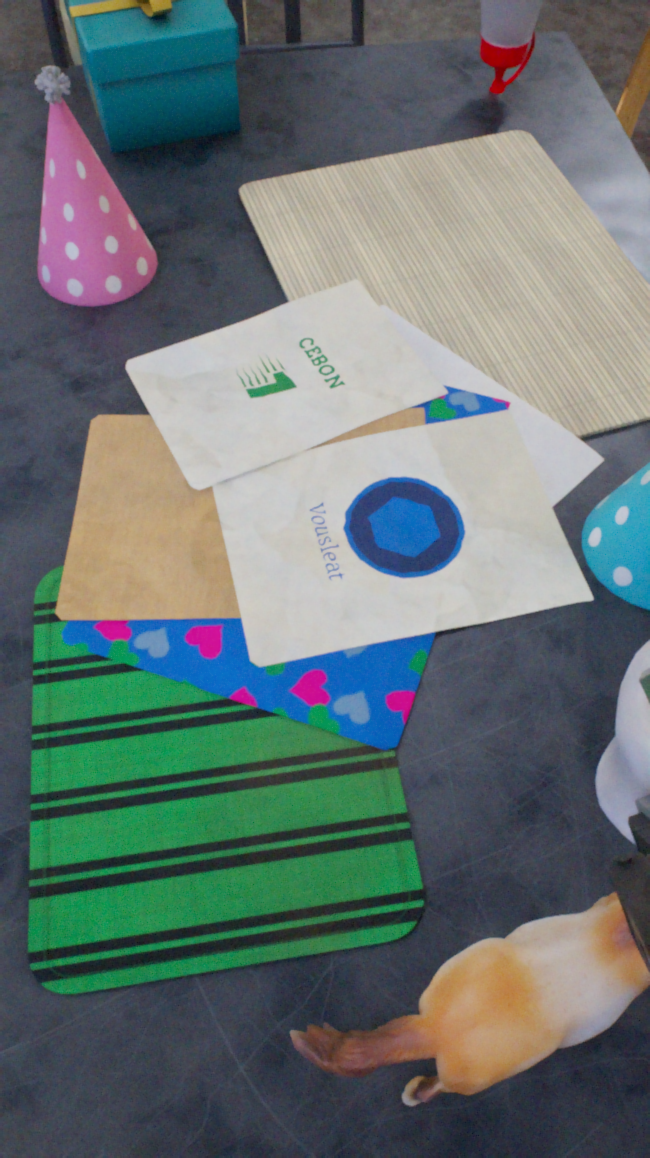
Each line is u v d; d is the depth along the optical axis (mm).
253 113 922
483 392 709
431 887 511
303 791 537
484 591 615
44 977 482
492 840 526
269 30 2429
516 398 706
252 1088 458
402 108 928
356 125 912
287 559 620
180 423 691
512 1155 443
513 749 556
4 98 933
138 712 564
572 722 566
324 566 617
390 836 523
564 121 918
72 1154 442
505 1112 453
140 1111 452
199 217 831
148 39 806
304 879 510
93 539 633
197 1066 463
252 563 618
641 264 800
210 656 583
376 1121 450
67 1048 467
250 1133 447
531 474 666
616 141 900
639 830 306
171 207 839
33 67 2323
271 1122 450
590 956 378
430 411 696
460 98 939
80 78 954
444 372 720
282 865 514
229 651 584
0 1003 478
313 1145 445
